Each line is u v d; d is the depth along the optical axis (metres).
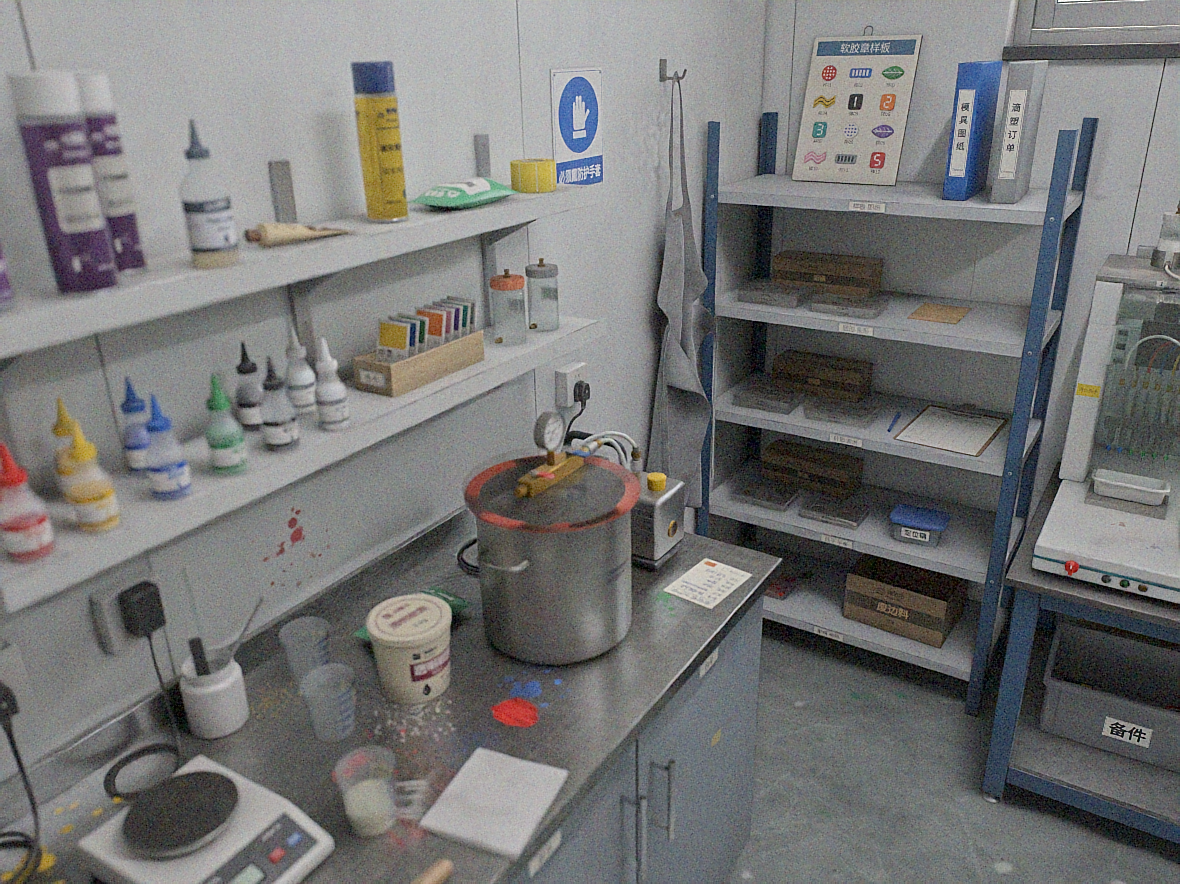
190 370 1.355
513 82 1.836
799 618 2.900
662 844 1.674
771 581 1.812
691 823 1.781
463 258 1.812
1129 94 2.314
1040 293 2.204
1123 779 2.240
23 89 0.956
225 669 1.371
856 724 2.651
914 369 2.839
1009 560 2.624
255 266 1.175
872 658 2.934
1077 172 2.426
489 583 1.527
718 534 3.196
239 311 1.406
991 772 2.332
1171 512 2.211
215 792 1.189
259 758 1.347
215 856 1.118
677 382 2.438
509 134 1.857
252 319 1.429
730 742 1.884
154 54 1.221
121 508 1.160
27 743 1.256
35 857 1.187
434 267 1.748
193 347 1.352
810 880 2.159
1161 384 2.151
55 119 0.972
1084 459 2.343
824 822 2.320
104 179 1.097
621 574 1.531
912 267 2.741
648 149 2.317
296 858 1.139
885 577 3.037
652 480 1.771
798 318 2.561
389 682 1.441
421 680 1.435
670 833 1.584
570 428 2.261
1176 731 2.219
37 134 0.971
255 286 1.181
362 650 1.586
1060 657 2.587
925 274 2.727
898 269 2.765
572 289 2.152
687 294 2.530
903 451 2.524
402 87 1.595
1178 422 2.143
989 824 2.303
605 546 1.477
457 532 1.932
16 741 1.242
